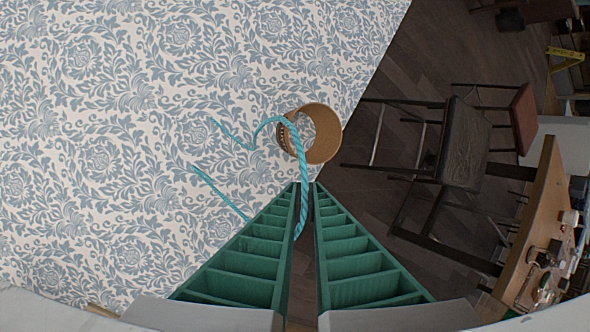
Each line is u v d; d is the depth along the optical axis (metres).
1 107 0.256
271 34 0.413
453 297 2.317
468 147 1.021
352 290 0.058
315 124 0.458
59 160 0.306
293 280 1.513
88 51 0.305
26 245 0.289
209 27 0.373
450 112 0.979
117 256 0.353
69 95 0.303
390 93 1.646
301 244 1.505
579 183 3.376
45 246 0.303
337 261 0.066
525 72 2.584
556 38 3.295
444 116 1.014
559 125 2.016
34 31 0.263
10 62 0.253
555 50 2.873
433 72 1.803
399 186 1.762
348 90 0.482
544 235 1.031
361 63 0.487
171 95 0.365
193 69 0.373
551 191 0.996
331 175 1.531
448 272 2.187
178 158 0.380
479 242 2.379
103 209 0.340
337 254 0.077
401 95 1.687
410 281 0.055
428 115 1.815
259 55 0.410
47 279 0.305
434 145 1.874
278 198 0.119
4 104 0.258
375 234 1.723
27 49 0.263
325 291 0.054
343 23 0.463
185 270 0.399
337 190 1.559
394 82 1.652
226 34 0.385
